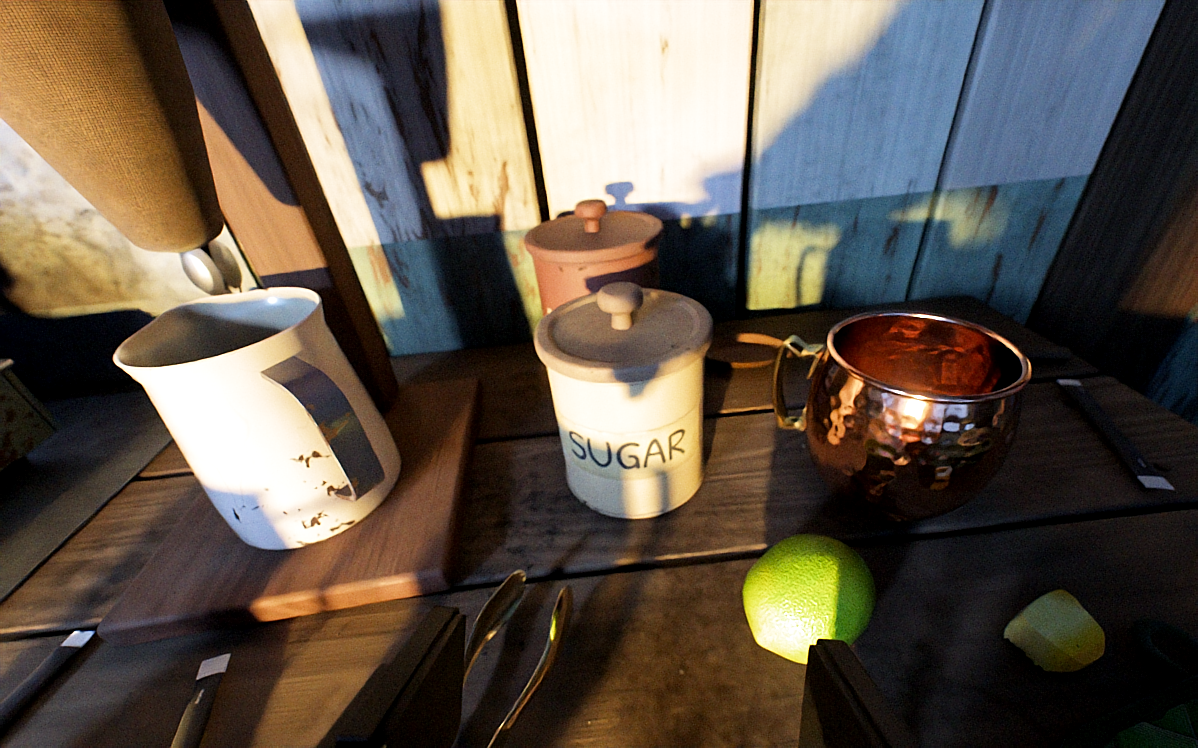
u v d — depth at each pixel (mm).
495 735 183
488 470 333
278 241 292
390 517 280
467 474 317
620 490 273
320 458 249
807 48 370
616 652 223
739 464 317
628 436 250
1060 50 381
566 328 265
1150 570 234
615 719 201
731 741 191
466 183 406
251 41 258
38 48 156
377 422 287
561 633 213
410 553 257
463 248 436
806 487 296
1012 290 497
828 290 483
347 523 270
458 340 486
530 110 431
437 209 416
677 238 444
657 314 270
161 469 364
